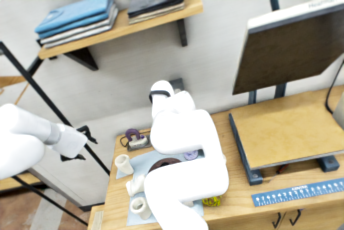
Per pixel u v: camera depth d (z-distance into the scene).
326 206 0.892
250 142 0.843
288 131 0.833
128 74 0.989
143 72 0.987
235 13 0.825
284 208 0.807
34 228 2.061
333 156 0.844
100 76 0.986
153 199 0.364
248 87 0.838
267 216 0.930
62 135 0.646
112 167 1.135
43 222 2.080
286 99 0.941
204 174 0.384
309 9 0.502
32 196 2.327
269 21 0.515
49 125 0.604
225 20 0.842
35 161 0.529
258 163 0.777
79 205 1.939
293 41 0.583
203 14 0.820
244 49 0.580
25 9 0.764
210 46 0.917
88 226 1.754
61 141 0.661
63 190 1.724
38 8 0.765
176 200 0.373
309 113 0.863
